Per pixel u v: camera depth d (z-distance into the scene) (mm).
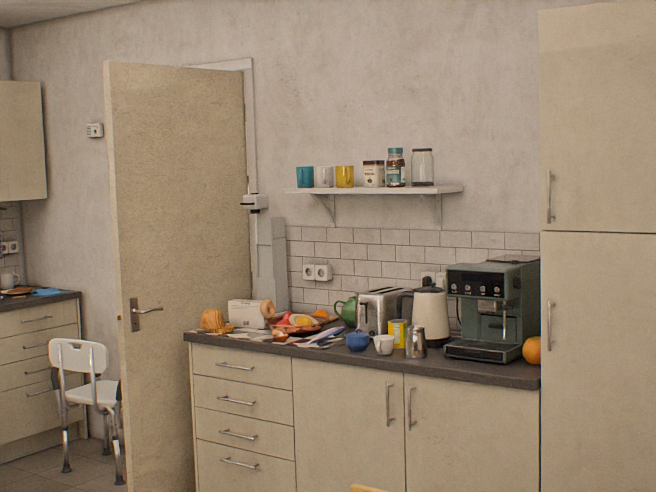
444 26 3593
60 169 5208
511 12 3412
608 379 2723
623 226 2646
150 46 4639
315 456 3472
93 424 5273
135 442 3792
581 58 2670
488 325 3195
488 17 3472
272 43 4142
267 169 4241
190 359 3844
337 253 4032
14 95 5029
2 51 5342
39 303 4908
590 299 2732
